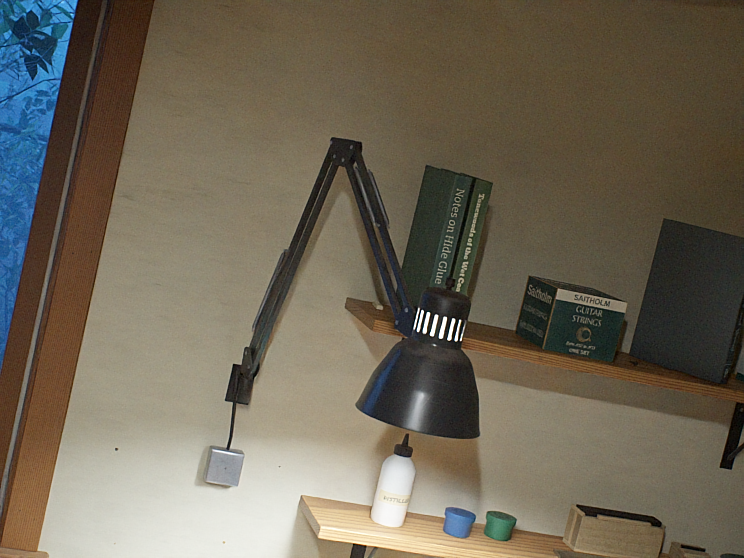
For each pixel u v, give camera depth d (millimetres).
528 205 2491
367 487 2507
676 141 2534
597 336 2383
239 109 2353
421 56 2407
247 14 2331
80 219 2308
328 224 2417
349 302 2416
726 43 2525
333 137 2248
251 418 2440
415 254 2380
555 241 2513
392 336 2473
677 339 2477
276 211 2393
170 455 2419
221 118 2349
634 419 2601
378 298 2457
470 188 2287
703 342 2451
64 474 2384
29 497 2361
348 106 2393
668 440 2623
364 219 2155
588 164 2504
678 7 2495
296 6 2347
